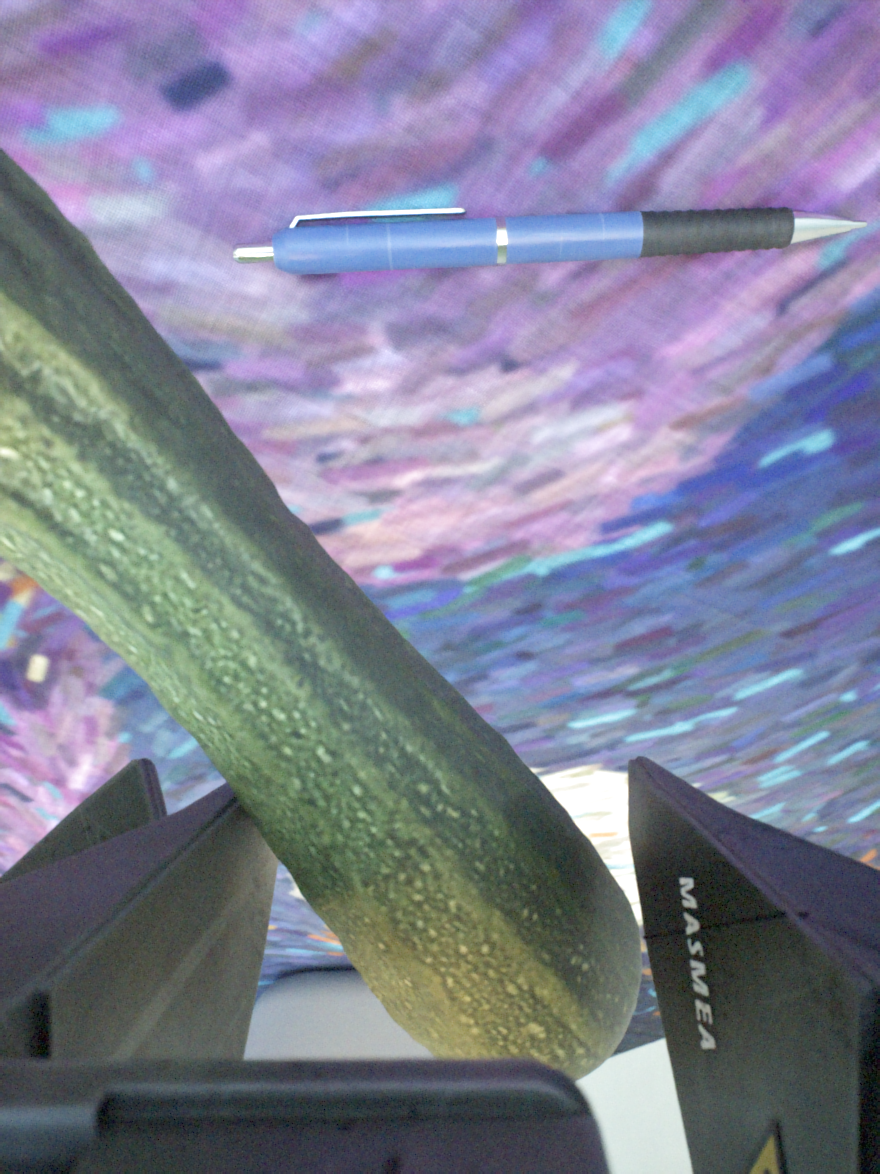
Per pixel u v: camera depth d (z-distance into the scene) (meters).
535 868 0.115
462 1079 0.052
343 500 0.260
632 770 0.130
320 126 0.179
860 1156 0.065
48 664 0.316
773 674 0.342
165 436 0.086
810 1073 0.072
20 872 0.128
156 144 0.180
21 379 0.075
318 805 0.101
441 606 0.300
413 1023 0.122
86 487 0.082
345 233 0.188
